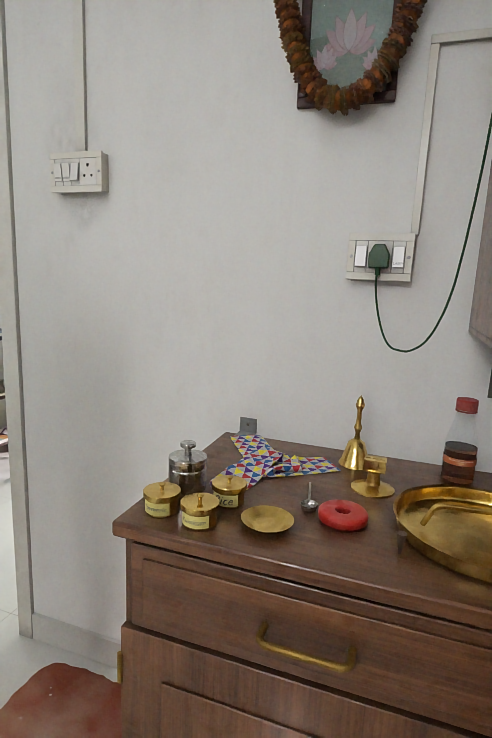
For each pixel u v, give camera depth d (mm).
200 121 971
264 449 904
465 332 872
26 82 1091
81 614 1324
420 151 837
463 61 801
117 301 1110
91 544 1267
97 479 1222
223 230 994
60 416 1227
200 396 1080
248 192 963
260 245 973
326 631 567
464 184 832
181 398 1097
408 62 829
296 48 823
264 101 922
